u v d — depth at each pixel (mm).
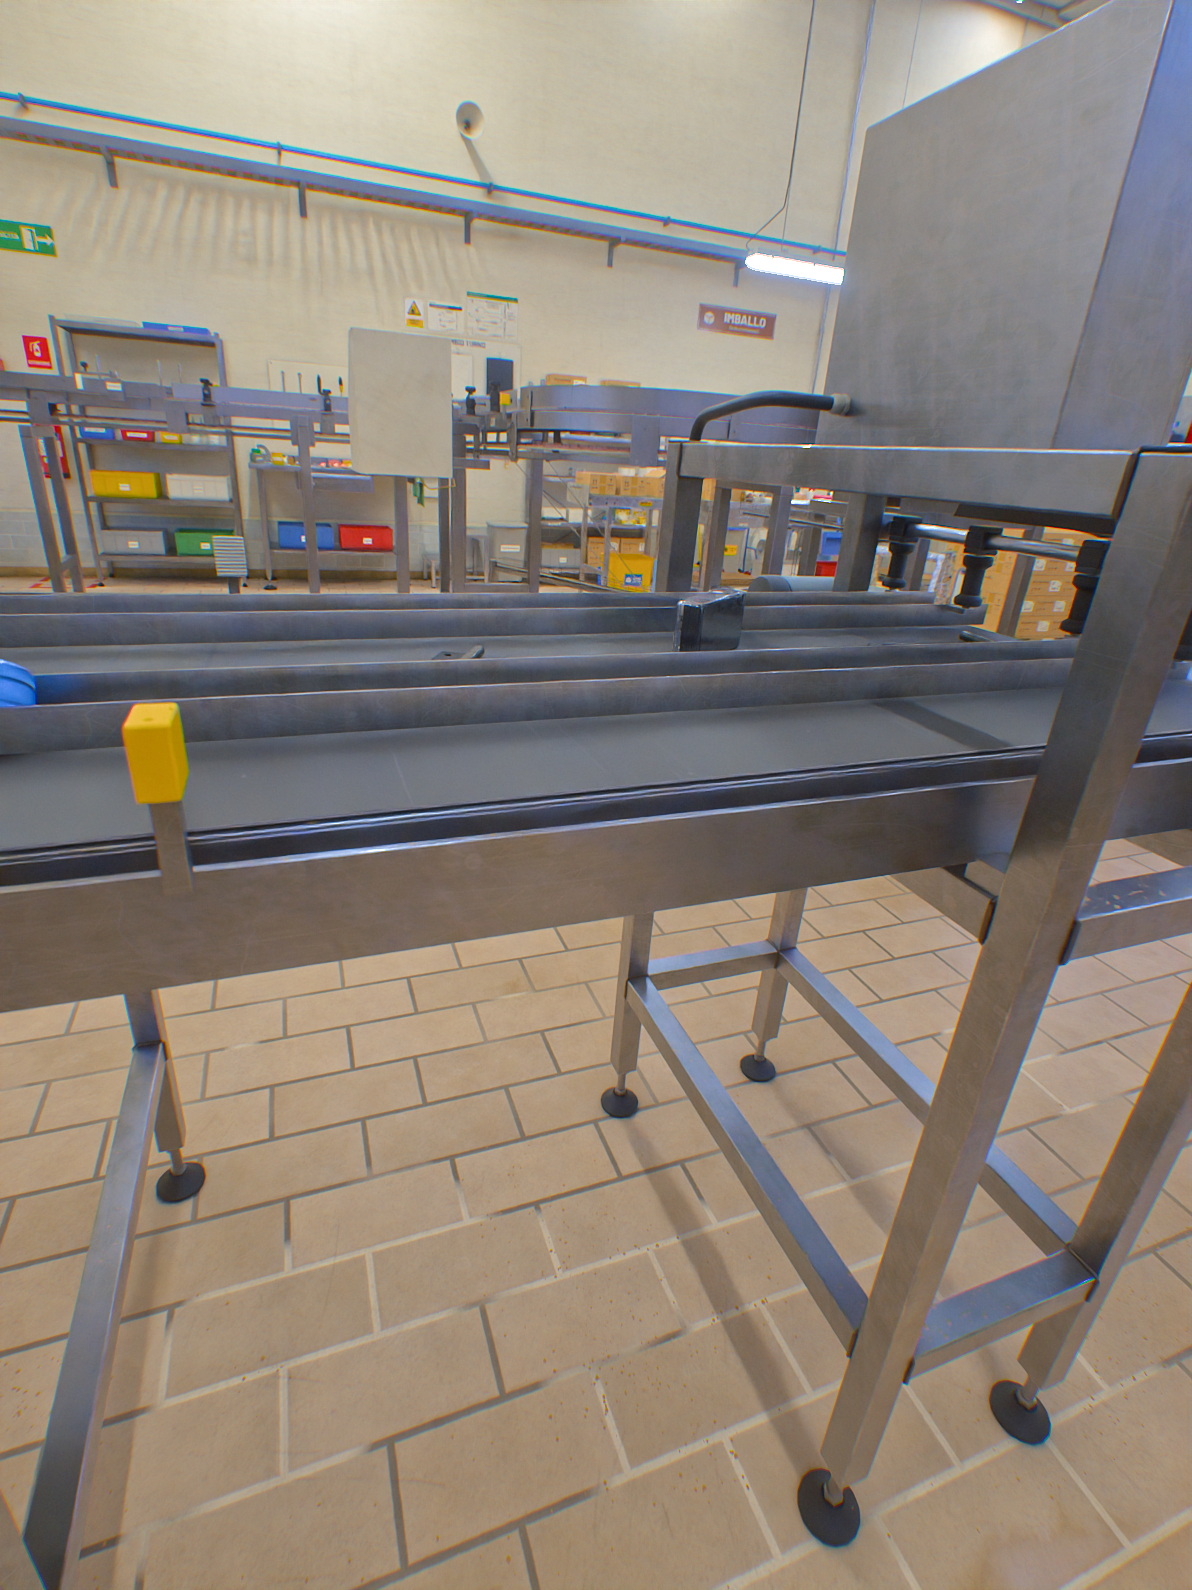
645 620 867
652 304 6588
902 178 805
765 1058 1503
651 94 5980
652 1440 927
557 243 6157
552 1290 1087
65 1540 589
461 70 5514
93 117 4951
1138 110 586
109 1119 1307
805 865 523
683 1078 1097
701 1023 1627
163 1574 791
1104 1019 1723
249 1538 821
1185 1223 1251
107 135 4829
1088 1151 1375
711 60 6031
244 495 6084
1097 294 630
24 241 5065
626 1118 1379
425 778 468
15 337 5238
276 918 402
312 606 828
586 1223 1185
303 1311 1039
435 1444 909
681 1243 1165
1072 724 497
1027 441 697
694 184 6336
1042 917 531
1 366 5236
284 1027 1537
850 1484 821
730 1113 1020
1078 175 633
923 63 6587
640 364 6749
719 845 489
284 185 5374
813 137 6513
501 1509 857
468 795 449
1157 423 706
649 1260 1137
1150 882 607
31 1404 920
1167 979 1881
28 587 5407
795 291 6972
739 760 527
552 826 464
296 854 414
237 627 722
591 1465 900
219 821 402
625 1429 936
